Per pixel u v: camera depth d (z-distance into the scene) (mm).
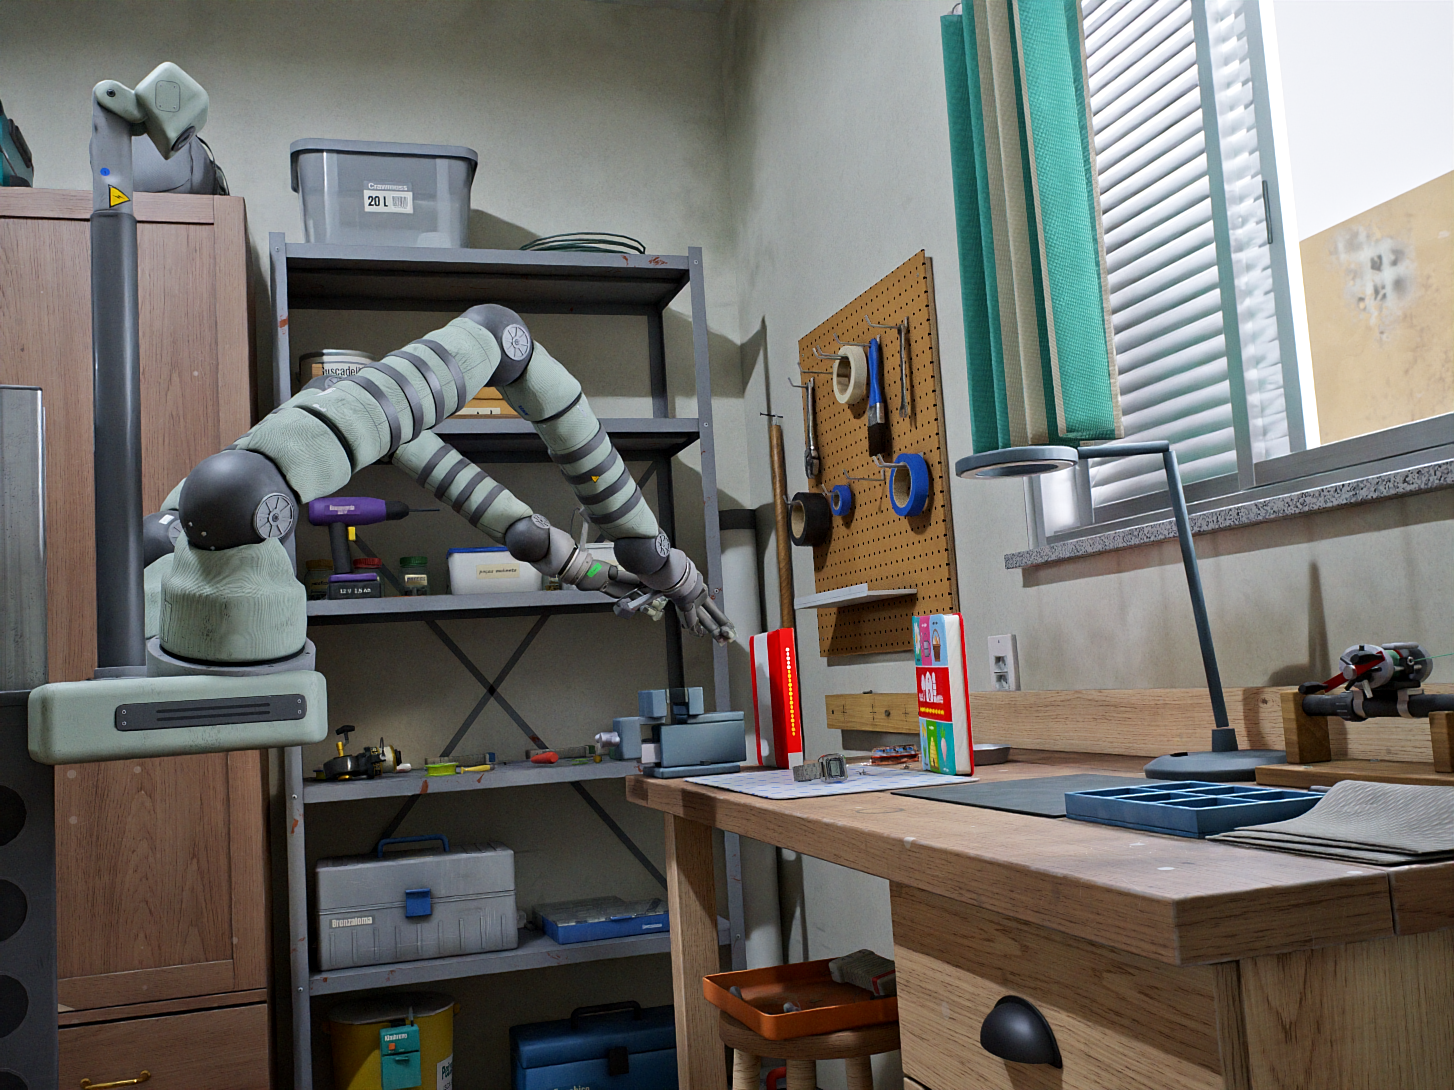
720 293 3476
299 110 3219
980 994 1084
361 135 3255
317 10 3258
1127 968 887
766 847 3228
